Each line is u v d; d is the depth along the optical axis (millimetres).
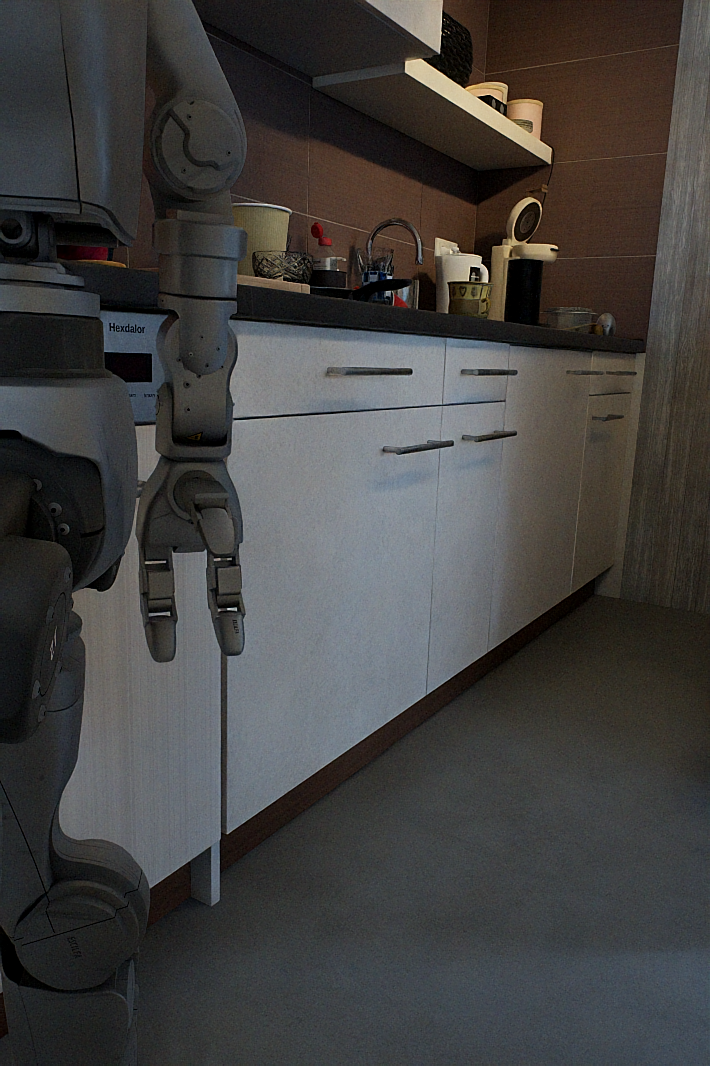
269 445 1119
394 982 1061
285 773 1271
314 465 1217
